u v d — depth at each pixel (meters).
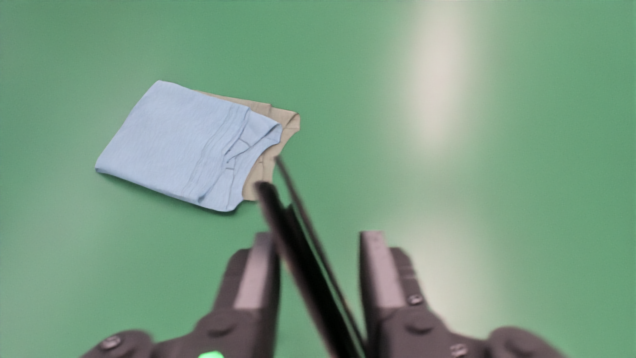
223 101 0.468
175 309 0.367
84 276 0.390
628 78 0.500
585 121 0.465
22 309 0.374
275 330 0.110
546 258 0.376
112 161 0.441
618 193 0.411
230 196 0.418
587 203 0.406
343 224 0.407
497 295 0.359
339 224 0.407
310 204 0.422
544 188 0.418
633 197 0.407
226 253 0.395
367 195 0.424
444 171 0.436
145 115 0.463
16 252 0.408
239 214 0.419
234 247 0.399
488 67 0.524
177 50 0.576
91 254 0.402
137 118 0.465
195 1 0.643
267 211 0.106
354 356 0.129
